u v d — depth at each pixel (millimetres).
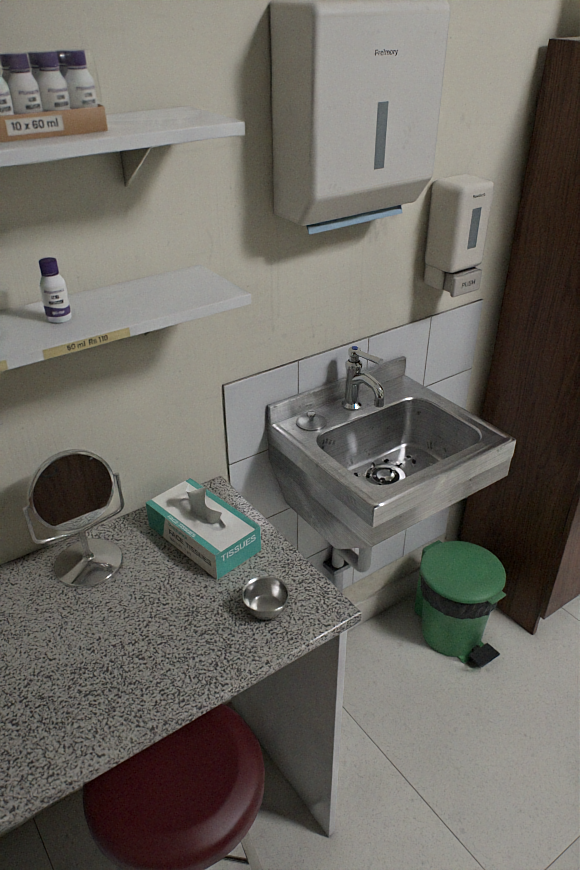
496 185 1612
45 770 952
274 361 1458
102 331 1007
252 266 1314
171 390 1336
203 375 1365
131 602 1206
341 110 1117
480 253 1542
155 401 1326
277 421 1514
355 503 1321
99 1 960
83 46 974
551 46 1467
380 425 1589
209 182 1183
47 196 1038
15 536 1280
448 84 1390
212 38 1074
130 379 1270
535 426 1843
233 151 1182
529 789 1723
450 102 1415
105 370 1231
